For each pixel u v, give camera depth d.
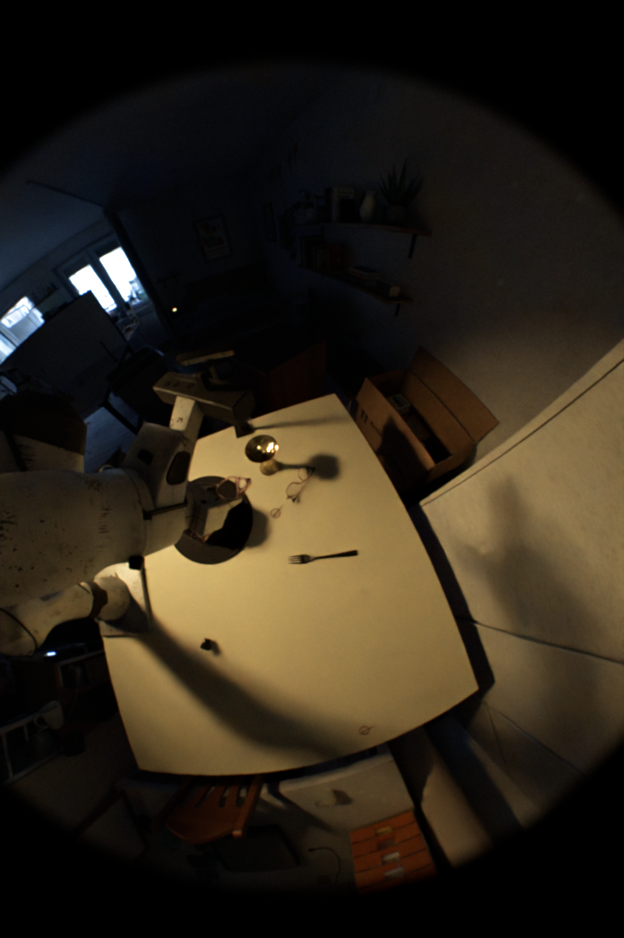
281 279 2.222
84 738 0.303
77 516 0.083
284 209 1.178
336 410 0.760
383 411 1.012
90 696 0.429
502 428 0.657
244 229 1.891
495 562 0.348
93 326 1.443
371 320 1.195
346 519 0.582
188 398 0.168
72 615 0.306
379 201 0.526
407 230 0.457
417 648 0.396
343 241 0.927
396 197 0.384
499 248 0.302
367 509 0.588
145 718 0.330
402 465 1.056
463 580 0.478
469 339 0.631
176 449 0.150
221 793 0.260
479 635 0.414
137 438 0.161
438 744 0.522
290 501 0.623
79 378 1.675
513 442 0.252
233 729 0.330
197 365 2.568
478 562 0.407
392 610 0.456
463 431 0.868
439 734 0.583
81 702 0.377
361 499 0.603
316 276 1.478
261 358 1.014
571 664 0.133
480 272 0.415
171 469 0.150
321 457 0.678
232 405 0.154
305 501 0.618
